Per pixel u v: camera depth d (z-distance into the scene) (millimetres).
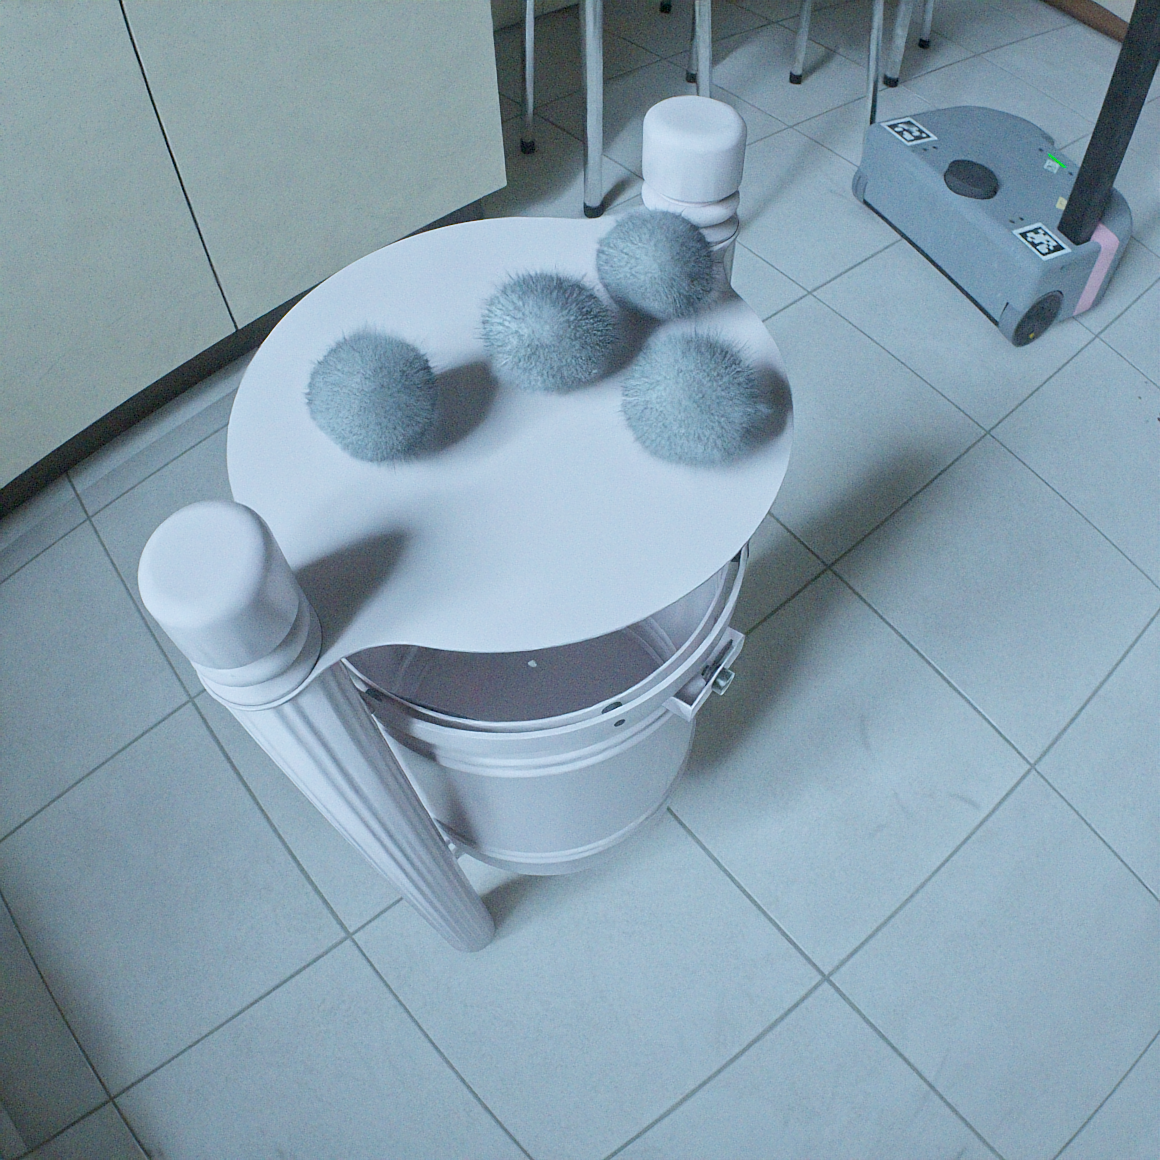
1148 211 1336
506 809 522
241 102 831
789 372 1133
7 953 798
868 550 1006
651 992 790
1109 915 795
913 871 834
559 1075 755
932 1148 701
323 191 991
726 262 430
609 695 717
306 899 836
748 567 999
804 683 932
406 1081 753
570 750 447
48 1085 733
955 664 936
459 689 722
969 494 1040
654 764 538
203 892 838
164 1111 729
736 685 934
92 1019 770
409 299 401
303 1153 716
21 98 659
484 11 931
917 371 1134
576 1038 772
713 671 444
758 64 1522
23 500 1071
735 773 889
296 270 1051
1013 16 1712
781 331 1168
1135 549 999
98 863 850
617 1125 731
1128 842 830
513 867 652
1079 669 927
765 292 1204
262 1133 724
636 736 469
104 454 1105
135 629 980
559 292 336
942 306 1194
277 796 887
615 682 722
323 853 859
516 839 579
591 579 330
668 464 329
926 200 1134
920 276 1224
